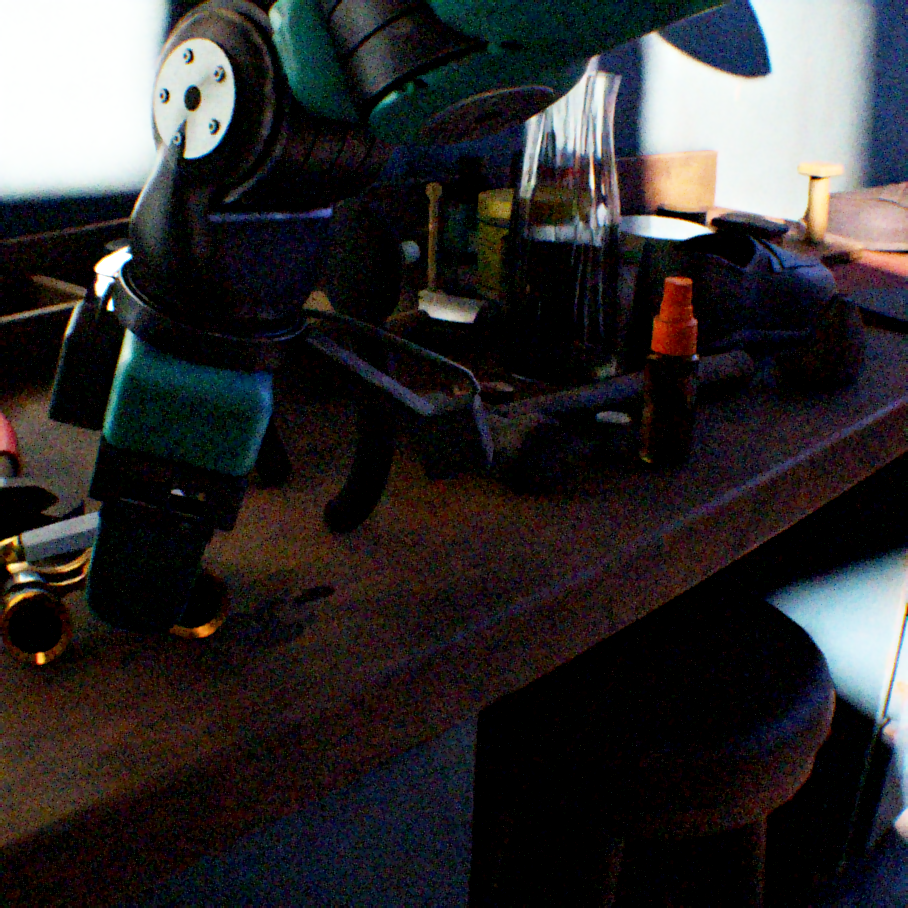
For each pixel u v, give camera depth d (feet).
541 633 1.719
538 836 4.279
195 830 1.309
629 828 2.587
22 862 1.134
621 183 4.638
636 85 4.650
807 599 3.615
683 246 2.865
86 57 2.903
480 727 2.707
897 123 6.663
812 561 3.573
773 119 5.526
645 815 2.569
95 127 2.988
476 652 1.615
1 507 1.827
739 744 2.569
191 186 1.216
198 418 1.288
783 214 5.816
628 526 1.920
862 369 2.814
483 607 1.655
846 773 3.642
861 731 3.571
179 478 1.323
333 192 1.306
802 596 3.626
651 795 2.524
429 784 1.743
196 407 1.281
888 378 2.752
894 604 3.399
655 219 3.483
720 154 5.239
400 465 2.147
